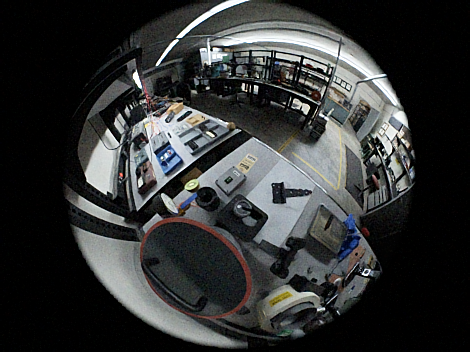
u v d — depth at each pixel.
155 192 0.359
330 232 0.262
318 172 1.351
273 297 0.126
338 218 0.274
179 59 3.451
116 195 0.196
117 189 0.211
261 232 0.294
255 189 0.377
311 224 0.289
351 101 1.860
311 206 0.337
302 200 0.349
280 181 0.395
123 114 0.584
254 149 0.492
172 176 0.406
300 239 0.235
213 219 0.316
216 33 1.039
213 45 2.433
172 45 1.021
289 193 0.365
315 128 1.623
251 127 1.889
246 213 0.286
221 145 0.528
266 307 0.094
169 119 0.649
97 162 0.181
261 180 0.402
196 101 2.921
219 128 0.581
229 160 0.453
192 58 3.035
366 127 1.683
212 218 0.317
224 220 0.280
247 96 2.934
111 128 0.303
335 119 2.993
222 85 2.533
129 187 0.332
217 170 0.425
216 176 0.410
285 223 0.307
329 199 0.347
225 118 2.084
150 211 0.614
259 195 0.365
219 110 2.340
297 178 0.403
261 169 0.430
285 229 0.295
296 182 0.393
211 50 2.769
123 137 0.426
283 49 2.215
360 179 1.260
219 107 2.458
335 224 0.255
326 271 0.167
